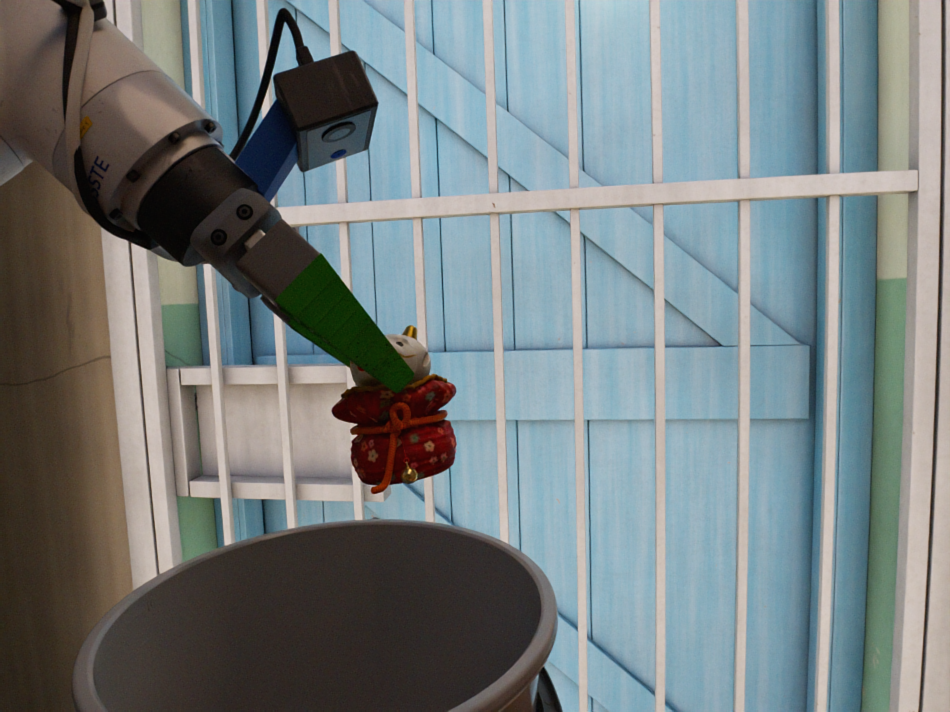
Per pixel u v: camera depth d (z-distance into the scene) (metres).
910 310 0.721
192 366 0.926
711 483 0.995
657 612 0.798
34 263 0.928
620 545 1.029
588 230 0.977
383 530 0.501
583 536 0.805
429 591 0.491
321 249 1.066
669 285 0.965
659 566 0.792
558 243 0.999
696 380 0.970
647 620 1.033
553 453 1.033
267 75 0.355
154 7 0.925
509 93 0.990
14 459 0.967
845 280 0.863
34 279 0.930
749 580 0.999
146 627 0.386
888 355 0.829
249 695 0.459
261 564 0.473
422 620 0.493
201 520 1.025
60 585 0.976
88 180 0.282
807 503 0.973
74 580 0.970
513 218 1.007
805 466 0.968
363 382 0.318
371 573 0.502
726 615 1.011
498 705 0.275
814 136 0.922
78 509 0.956
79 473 0.949
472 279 1.028
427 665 0.492
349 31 1.009
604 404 0.997
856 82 0.837
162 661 0.396
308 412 0.909
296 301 0.261
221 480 0.884
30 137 0.280
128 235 0.309
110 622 0.351
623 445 1.012
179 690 0.408
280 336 0.848
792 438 0.968
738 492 0.771
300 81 0.303
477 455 1.055
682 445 0.997
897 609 0.758
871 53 0.830
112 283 0.875
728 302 0.952
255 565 0.470
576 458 0.797
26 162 0.300
